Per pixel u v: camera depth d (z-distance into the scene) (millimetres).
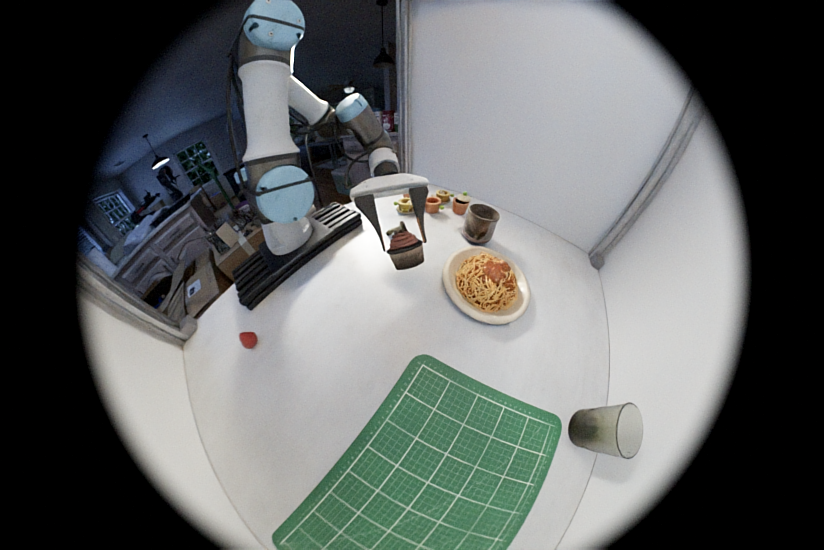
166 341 132
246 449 104
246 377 184
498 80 262
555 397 176
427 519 78
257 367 200
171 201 1561
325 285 324
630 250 234
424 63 311
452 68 293
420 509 89
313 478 106
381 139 279
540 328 261
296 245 328
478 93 322
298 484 94
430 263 366
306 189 201
